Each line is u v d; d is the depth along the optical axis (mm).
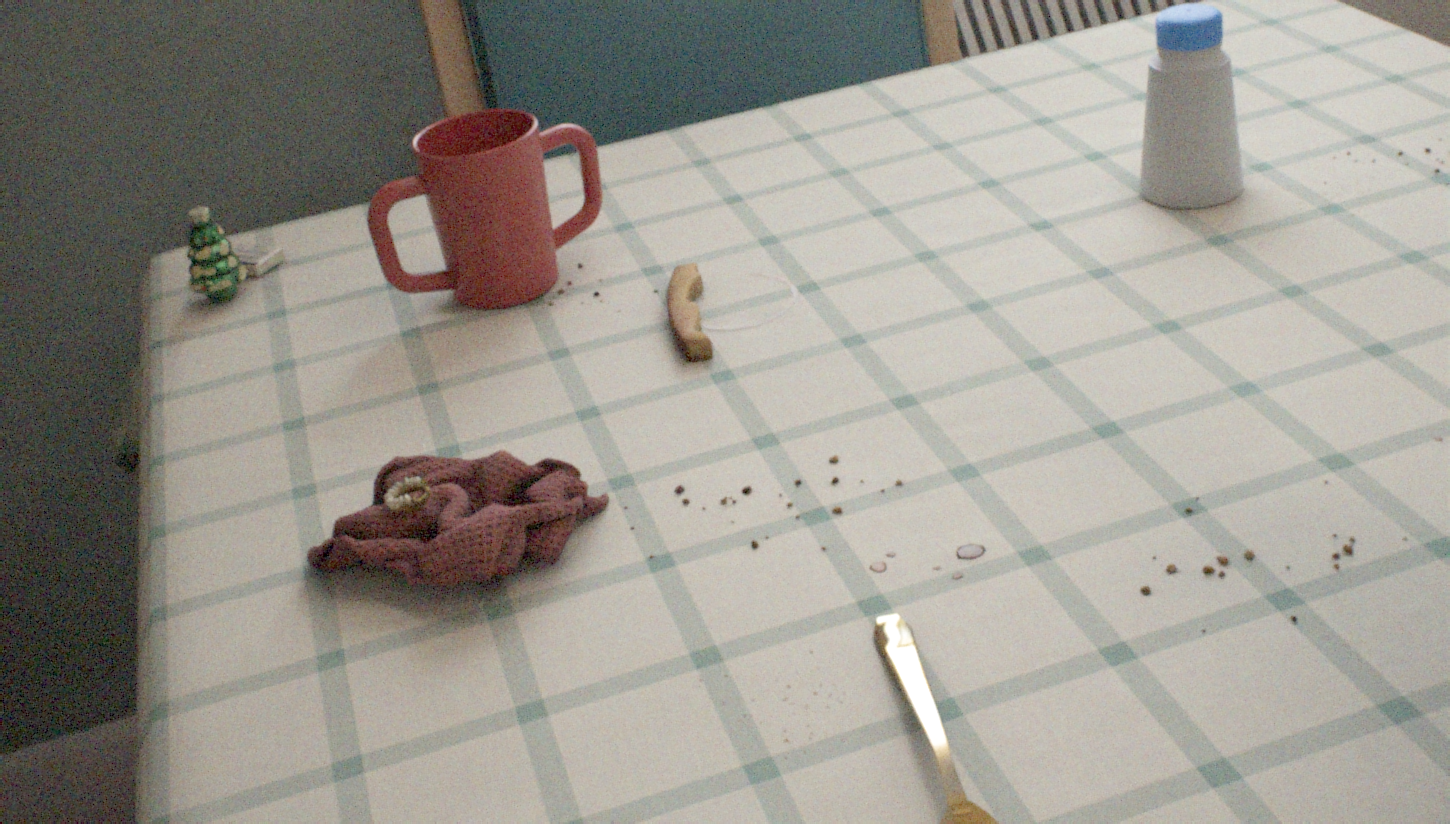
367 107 1601
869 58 1462
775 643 719
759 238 1077
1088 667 680
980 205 1076
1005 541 761
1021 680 678
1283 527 743
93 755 1771
